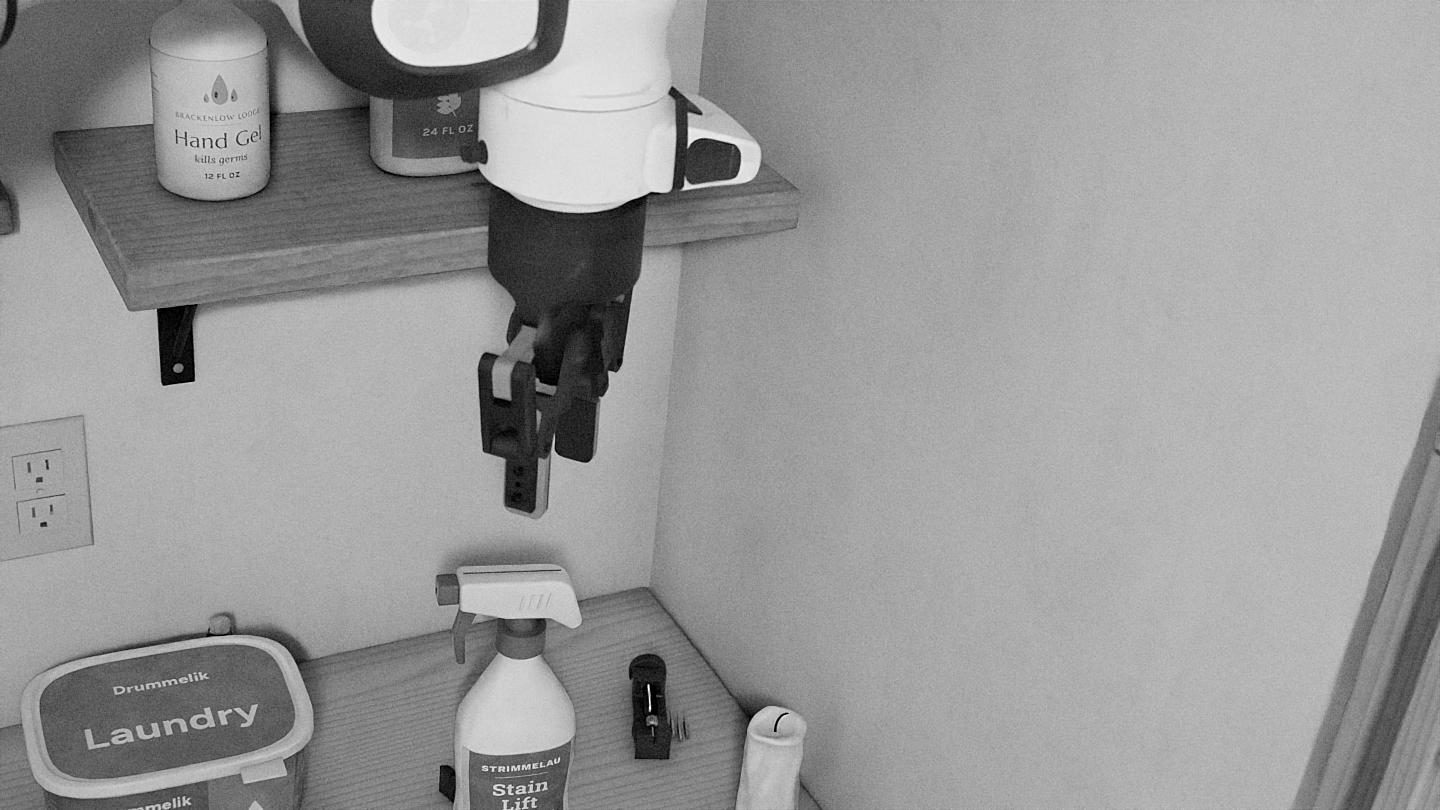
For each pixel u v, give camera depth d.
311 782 1.435
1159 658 1.082
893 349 1.284
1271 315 0.958
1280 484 0.972
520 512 0.943
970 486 1.227
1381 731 0.910
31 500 1.367
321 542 1.518
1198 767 1.066
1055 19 1.074
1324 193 0.913
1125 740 1.122
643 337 1.574
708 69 1.459
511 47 0.780
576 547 1.653
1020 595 1.196
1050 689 1.183
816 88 1.320
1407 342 0.882
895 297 1.271
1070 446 1.125
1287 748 0.998
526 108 0.827
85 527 1.401
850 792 1.439
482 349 1.501
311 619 1.551
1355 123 0.889
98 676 1.343
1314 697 0.974
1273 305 0.956
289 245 1.136
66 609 1.434
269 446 1.450
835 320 1.347
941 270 1.217
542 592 1.236
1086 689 1.149
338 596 1.553
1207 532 1.028
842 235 1.320
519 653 1.250
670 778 1.484
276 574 1.512
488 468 1.563
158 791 1.267
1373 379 0.904
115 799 1.257
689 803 1.461
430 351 1.478
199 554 1.467
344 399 1.462
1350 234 0.903
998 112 1.136
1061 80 1.078
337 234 1.157
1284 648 0.988
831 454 1.383
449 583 1.220
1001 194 1.146
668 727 1.519
